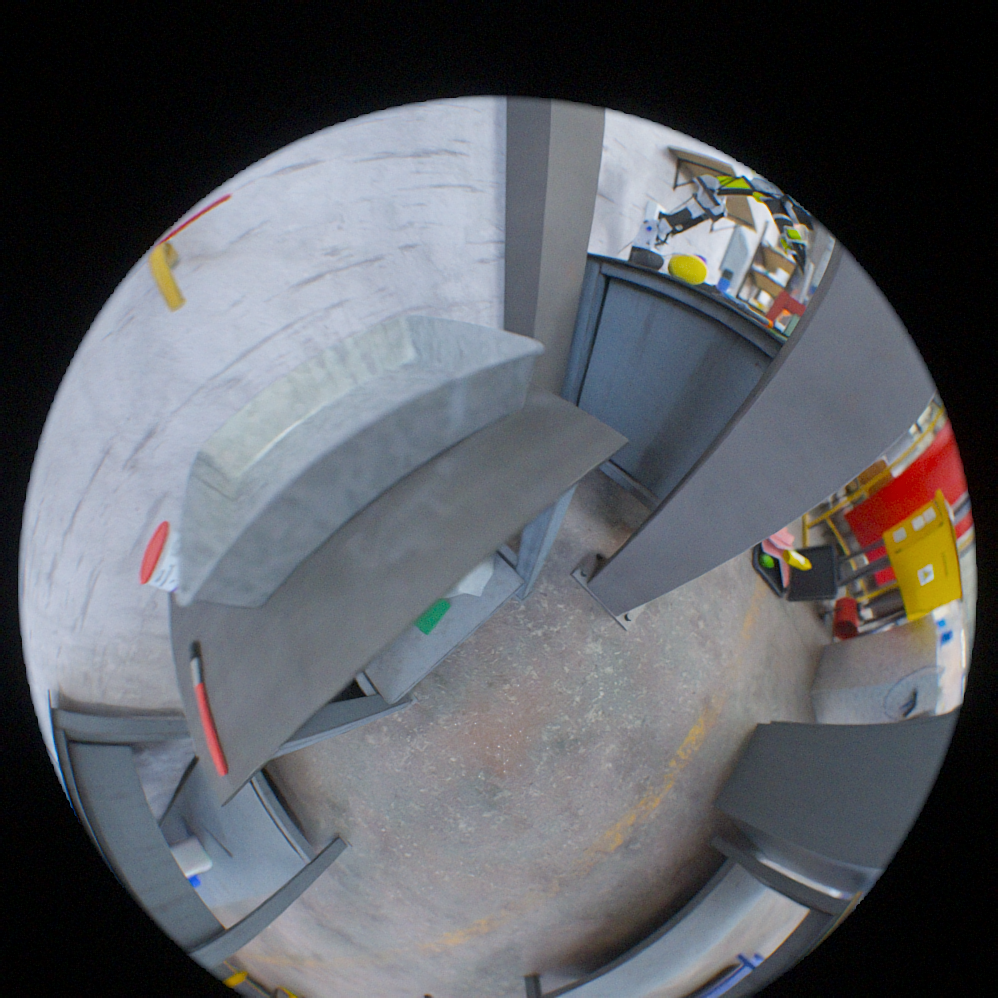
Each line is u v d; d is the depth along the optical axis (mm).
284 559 160
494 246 206
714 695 680
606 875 463
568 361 574
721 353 276
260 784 420
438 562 183
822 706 523
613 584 671
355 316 215
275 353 176
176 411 106
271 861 298
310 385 235
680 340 328
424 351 287
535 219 138
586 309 395
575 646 762
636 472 755
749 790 426
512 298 319
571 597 816
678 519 361
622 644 761
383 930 329
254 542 124
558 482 209
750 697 659
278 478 223
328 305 172
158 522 158
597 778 613
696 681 704
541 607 805
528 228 160
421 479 211
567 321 378
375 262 153
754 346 201
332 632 164
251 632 161
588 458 222
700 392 391
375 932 315
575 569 849
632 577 579
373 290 193
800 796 226
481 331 203
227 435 184
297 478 119
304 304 147
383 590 176
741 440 189
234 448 204
